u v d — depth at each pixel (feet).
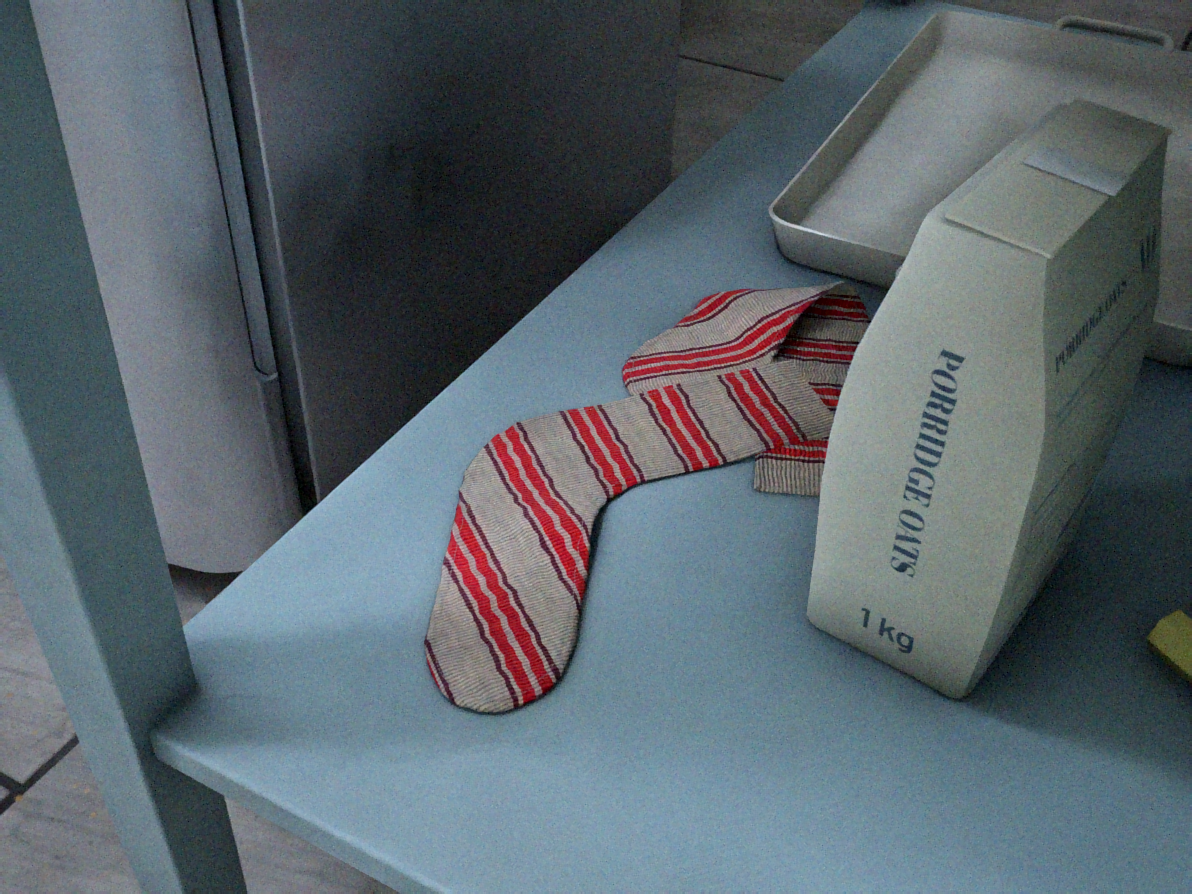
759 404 2.332
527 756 1.749
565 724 1.792
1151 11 5.932
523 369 2.441
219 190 2.298
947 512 1.655
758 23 5.726
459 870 1.612
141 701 1.732
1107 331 1.614
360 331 2.841
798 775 1.734
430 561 2.036
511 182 3.232
